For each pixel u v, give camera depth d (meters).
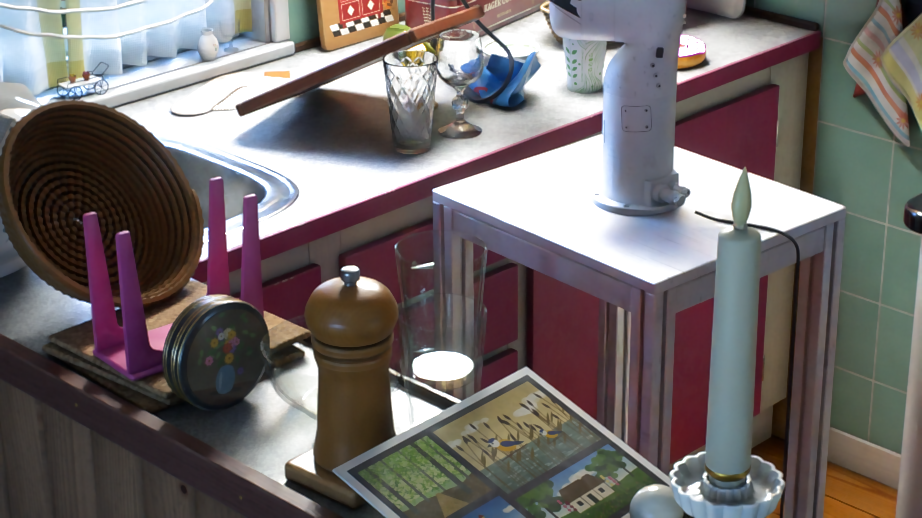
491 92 3.063
